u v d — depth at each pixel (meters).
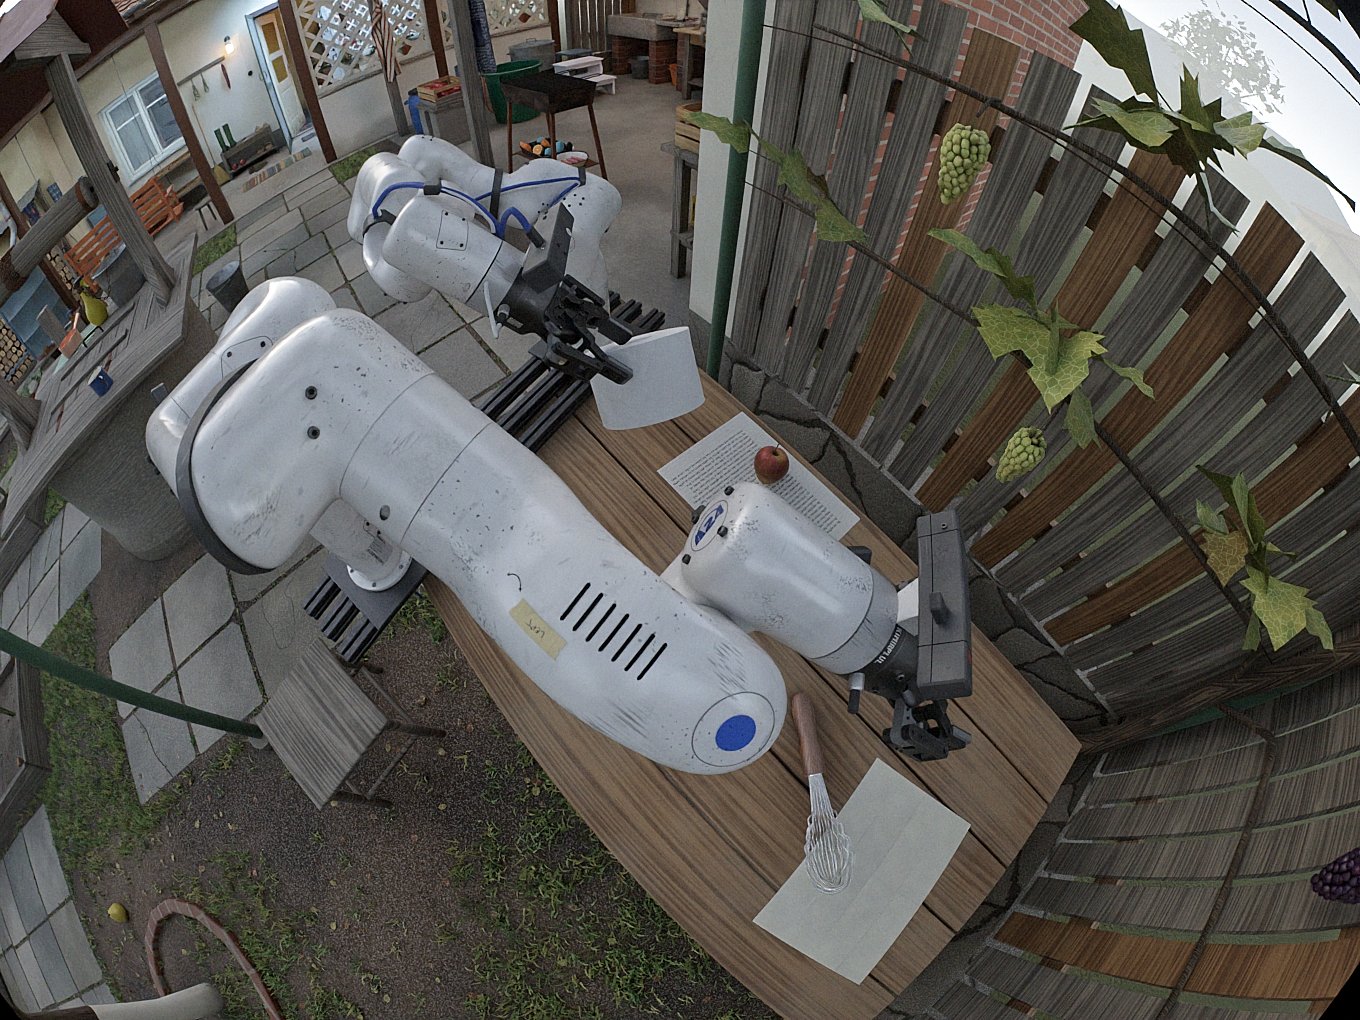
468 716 1.323
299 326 0.196
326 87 2.955
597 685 0.199
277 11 3.748
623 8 4.035
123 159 2.591
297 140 4.370
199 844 0.948
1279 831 0.244
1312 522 0.371
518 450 0.245
